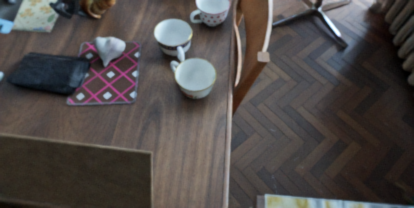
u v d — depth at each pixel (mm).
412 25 1436
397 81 1613
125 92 601
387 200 1243
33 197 284
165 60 658
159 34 649
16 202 285
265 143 1364
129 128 559
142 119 571
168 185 502
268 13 638
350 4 1968
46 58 614
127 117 572
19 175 272
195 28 720
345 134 1412
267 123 1425
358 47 1746
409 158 1358
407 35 1517
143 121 569
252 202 1211
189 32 647
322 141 1385
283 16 1868
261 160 1316
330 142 1384
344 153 1356
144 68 642
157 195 492
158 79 627
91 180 268
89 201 281
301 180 1274
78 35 687
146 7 753
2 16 440
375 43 1771
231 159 1312
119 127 559
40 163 263
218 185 506
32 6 729
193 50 679
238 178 1265
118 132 553
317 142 1381
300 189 1251
